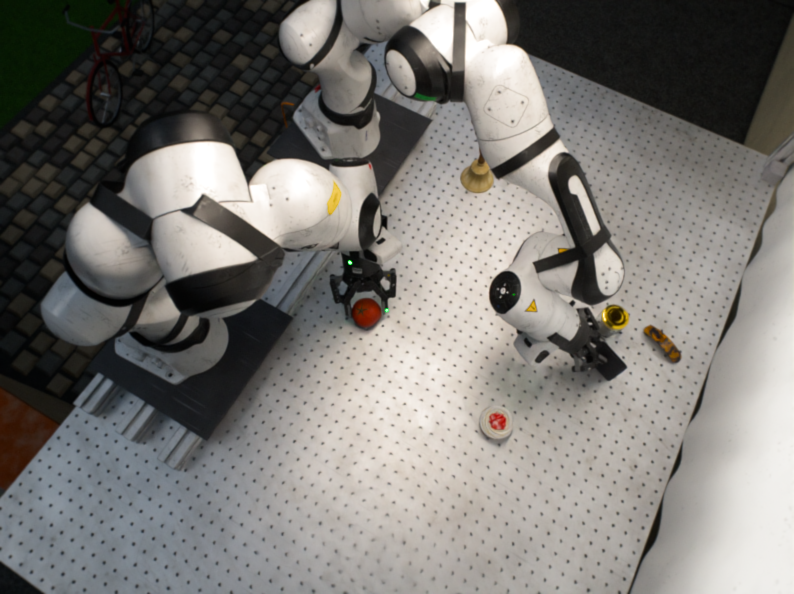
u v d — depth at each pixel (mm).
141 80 6500
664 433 1153
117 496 1081
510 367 1201
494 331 1233
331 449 1125
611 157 1428
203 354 1098
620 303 1267
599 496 1101
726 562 812
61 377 5110
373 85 1211
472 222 1342
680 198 1384
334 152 1333
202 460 1111
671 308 1265
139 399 1115
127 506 1074
